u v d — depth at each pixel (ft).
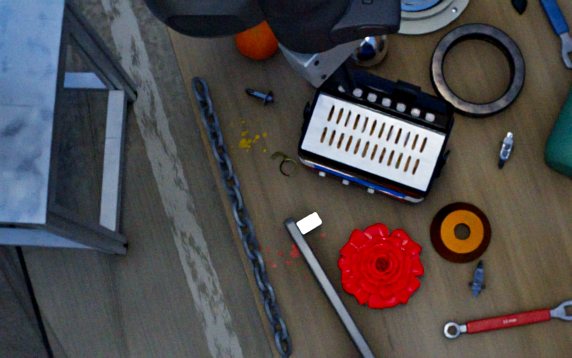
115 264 7.161
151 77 7.372
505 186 4.471
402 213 4.465
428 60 4.575
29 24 5.137
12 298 7.138
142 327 7.083
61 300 7.129
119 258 7.167
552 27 4.569
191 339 7.060
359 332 4.274
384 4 3.013
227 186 4.442
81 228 5.826
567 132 4.262
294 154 4.521
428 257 4.430
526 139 4.503
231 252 7.152
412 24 4.559
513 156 4.492
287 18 2.906
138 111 7.333
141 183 7.251
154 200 7.228
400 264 4.321
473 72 4.560
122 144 6.883
